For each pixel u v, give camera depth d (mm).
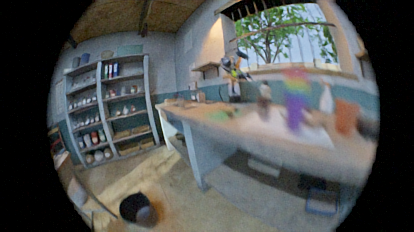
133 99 1464
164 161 1279
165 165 1192
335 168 66
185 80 1693
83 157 530
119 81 1172
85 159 572
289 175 561
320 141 132
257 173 686
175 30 1580
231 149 969
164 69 1788
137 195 496
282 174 599
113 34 746
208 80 1214
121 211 262
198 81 1387
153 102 1765
